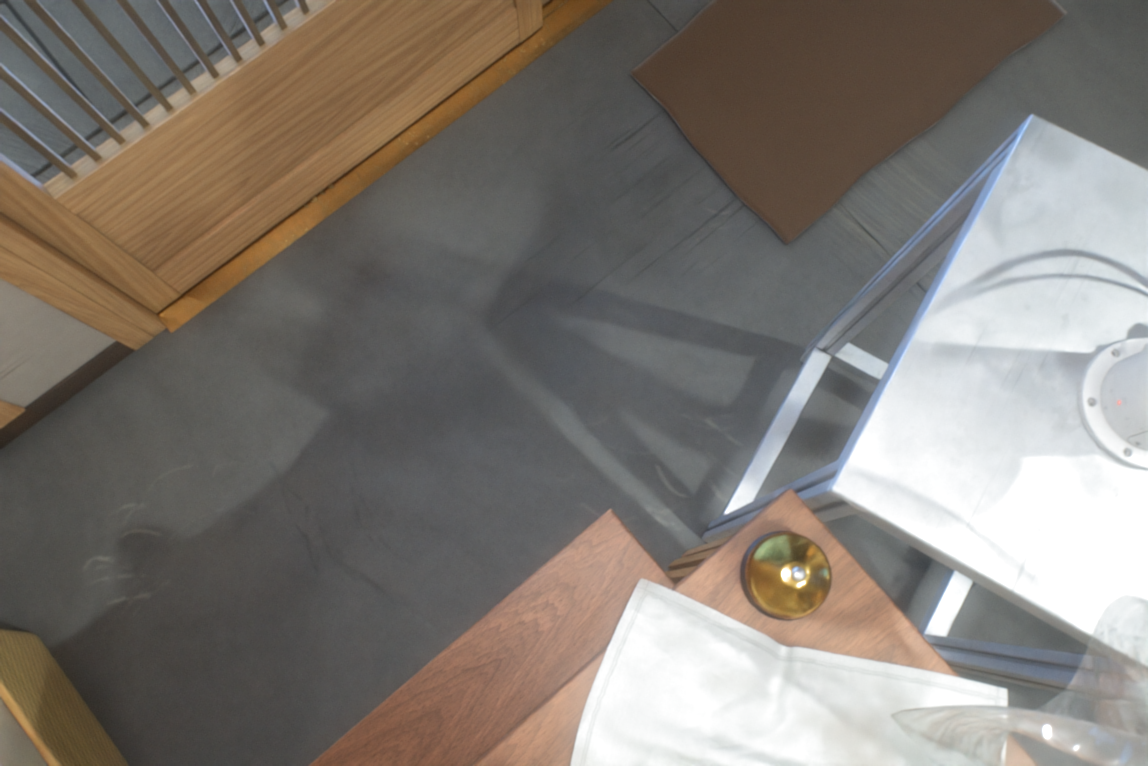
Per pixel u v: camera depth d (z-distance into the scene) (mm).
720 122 1987
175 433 1857
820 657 885
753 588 868
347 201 1958
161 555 1808
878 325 1908
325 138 1826
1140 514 888
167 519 1822
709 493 1837
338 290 1919
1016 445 901
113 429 1858
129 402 1869
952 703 877
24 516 1823
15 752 1597
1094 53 2033
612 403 1873
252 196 1815
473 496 1834
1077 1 2059
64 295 1592
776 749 868
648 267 1932
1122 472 896
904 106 1997
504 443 1855
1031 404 909
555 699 877
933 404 909
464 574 1803
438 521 1823
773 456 1712
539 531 1820
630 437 1859
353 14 1574
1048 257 940
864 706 876
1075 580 875
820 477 980
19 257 1445
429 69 1878
